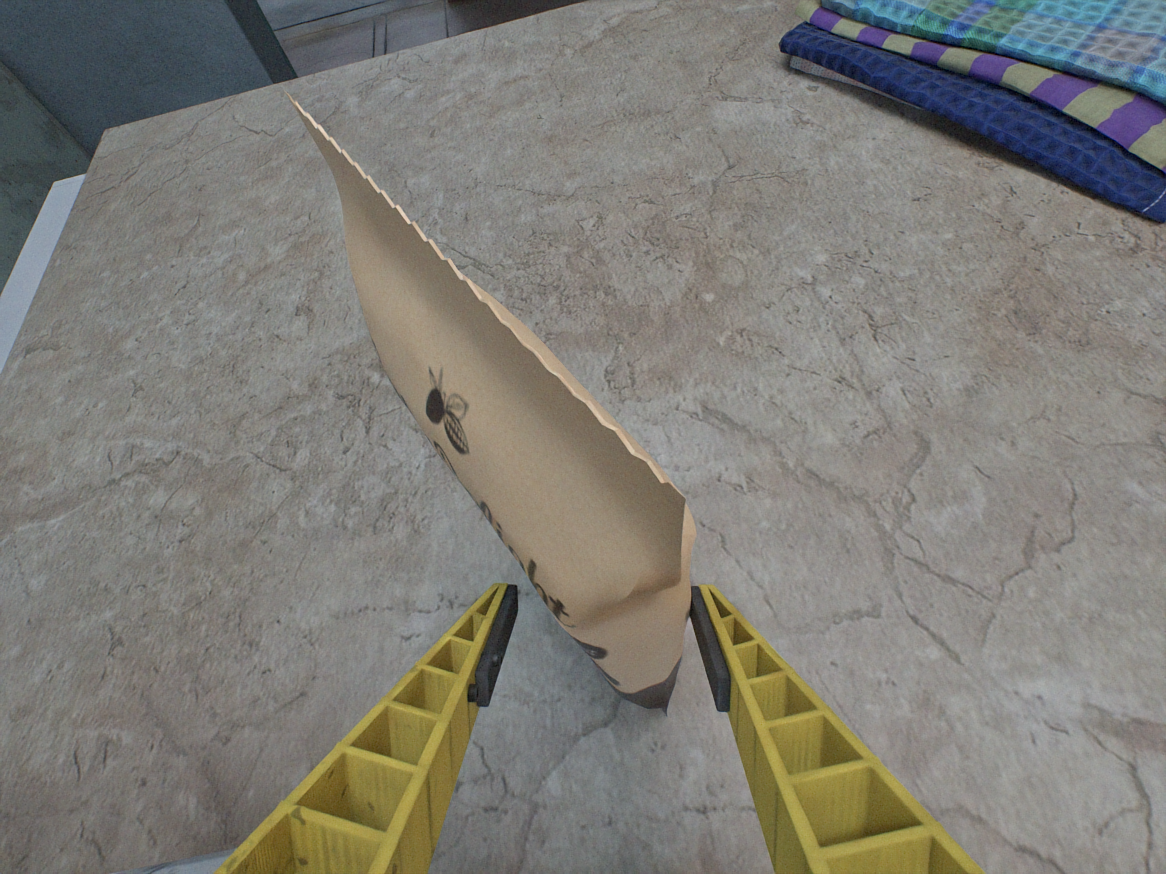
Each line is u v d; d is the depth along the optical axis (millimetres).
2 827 208
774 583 208
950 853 55
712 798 179
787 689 86
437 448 86
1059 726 174
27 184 1177
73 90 1268
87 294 355
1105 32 285
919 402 233
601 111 365
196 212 380
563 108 373
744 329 265
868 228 283
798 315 264
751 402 245
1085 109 270
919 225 279
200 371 306
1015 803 167
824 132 323
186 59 1250
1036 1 306
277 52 1374
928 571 201
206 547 252
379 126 397
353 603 229
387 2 2460
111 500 273
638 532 53
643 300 283
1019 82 283
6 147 1149
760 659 95
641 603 71
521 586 222
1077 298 246
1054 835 162
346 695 212
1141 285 244
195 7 1176
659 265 292
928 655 189
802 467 228
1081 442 215
